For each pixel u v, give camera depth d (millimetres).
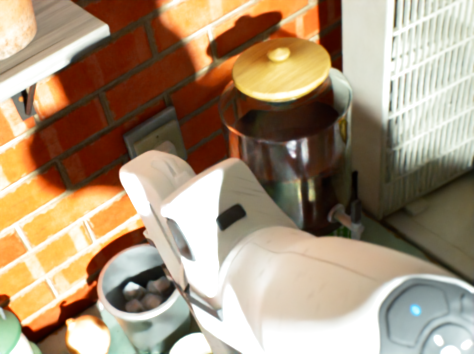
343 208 916
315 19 1073
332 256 310
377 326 266
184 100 1006
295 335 302
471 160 1130
